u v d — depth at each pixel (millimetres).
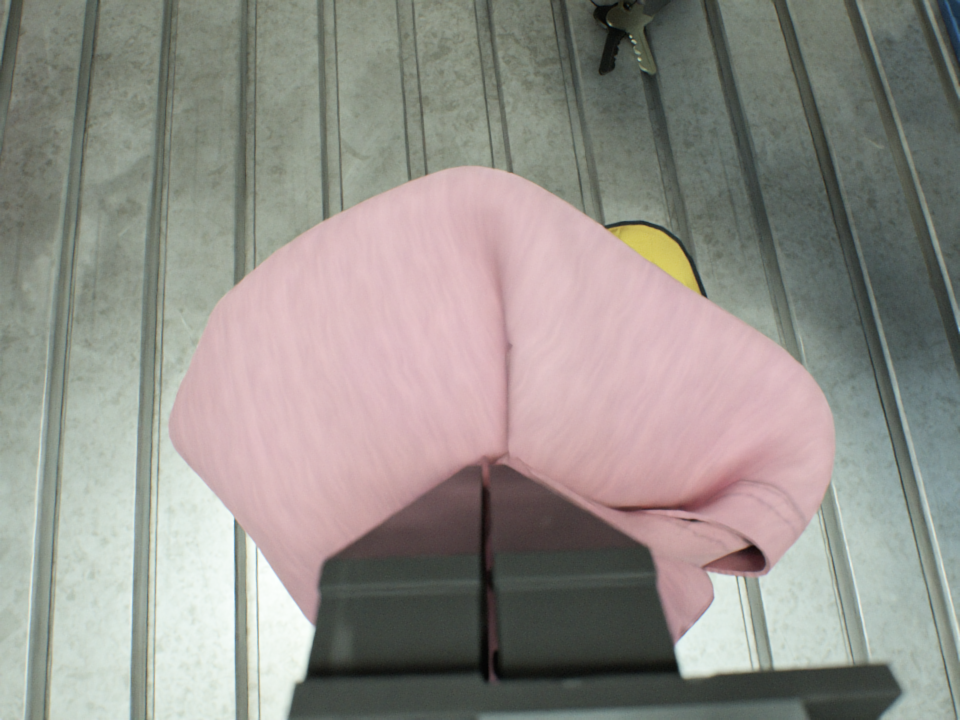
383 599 86
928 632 257
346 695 72
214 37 320
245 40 331
